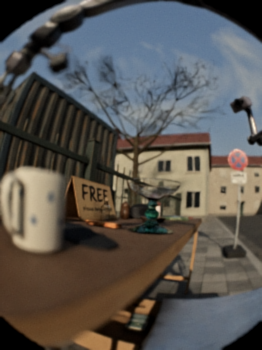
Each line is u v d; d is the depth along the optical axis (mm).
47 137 1946
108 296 119
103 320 107
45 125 1875
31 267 120
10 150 1440
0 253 119
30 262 131
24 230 165
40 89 1711
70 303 80
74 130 2398
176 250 378
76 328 76
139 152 6982
